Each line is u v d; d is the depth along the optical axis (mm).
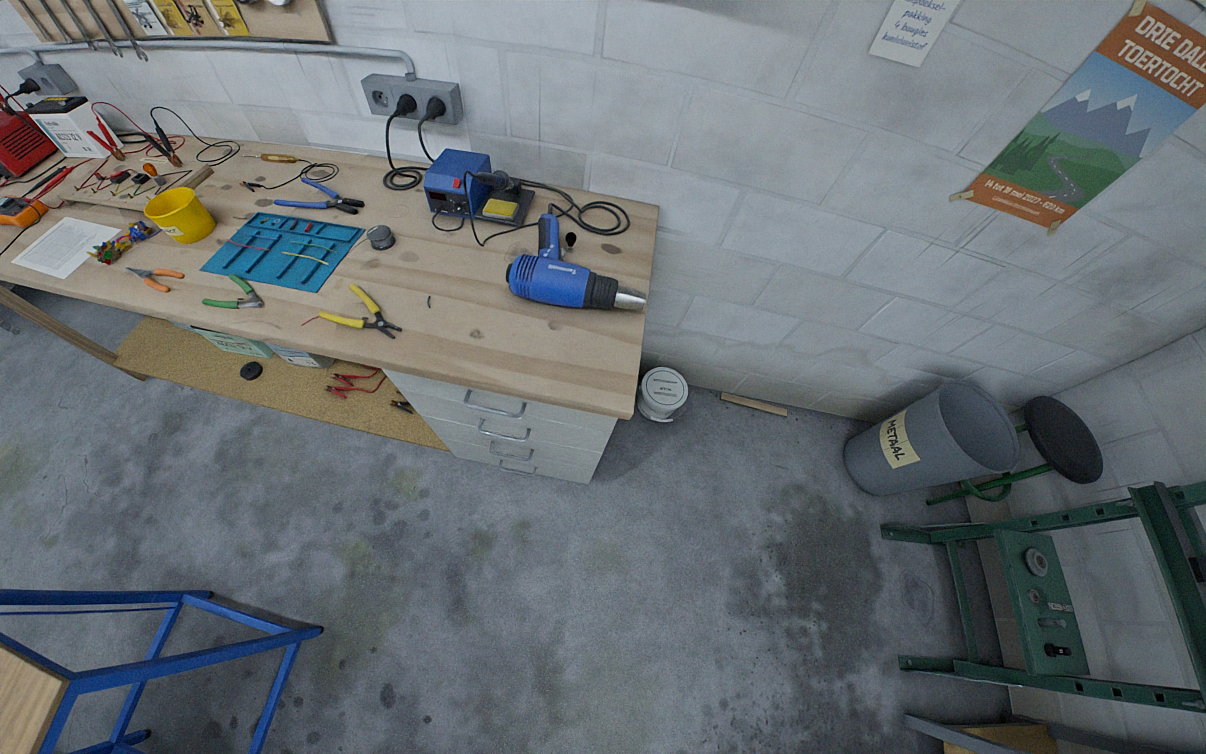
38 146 780
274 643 843
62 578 980
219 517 1179
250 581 1097
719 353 1452
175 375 1267
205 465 1260
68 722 790
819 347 1304
